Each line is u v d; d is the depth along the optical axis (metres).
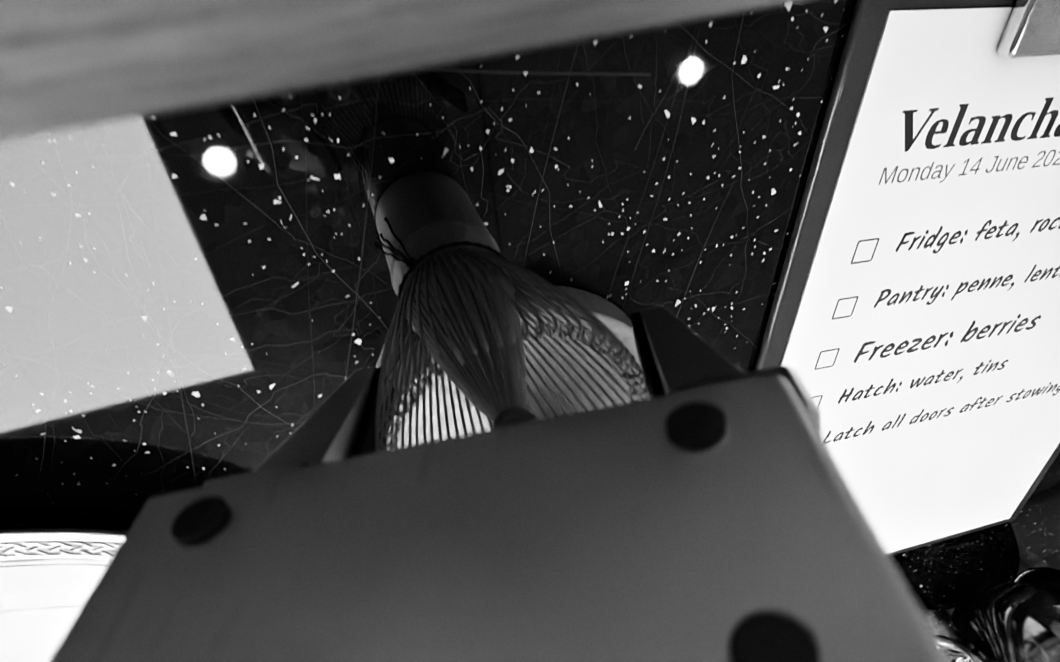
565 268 0.219
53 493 0.209
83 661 0.064
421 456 0.077
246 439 0.219
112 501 0.217
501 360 0.131
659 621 0.054
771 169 0.222
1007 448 0.371
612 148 0.200
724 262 0.239
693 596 0.055
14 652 0.230
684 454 0.068
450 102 0.178
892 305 0.273
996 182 0.251
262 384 0.209
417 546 0.066
